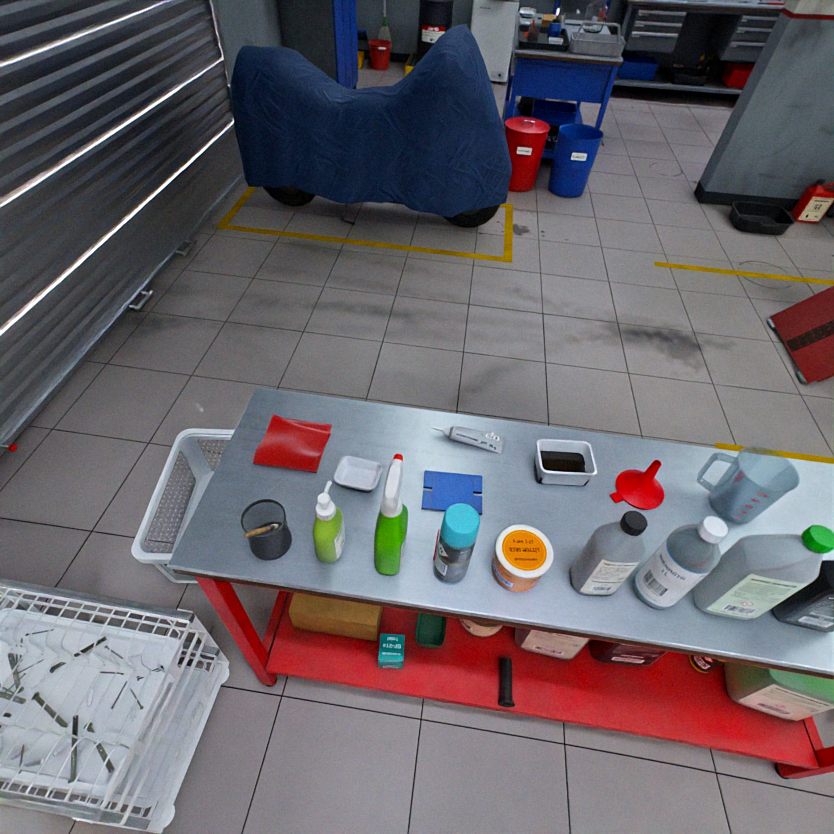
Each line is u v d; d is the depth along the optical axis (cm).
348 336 286.6
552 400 260.2
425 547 103.9
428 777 151.2
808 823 149.5
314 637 157.4
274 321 292.4
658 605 95.6
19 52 211.8
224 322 289.7
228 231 357.4
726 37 563.2
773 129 380.7
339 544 97.9
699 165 478.8
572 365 279.2
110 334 278.0
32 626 144.5
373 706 162.9
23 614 144.3
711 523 81.7
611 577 91.7
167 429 235.4
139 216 292.6
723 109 592.5
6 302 216.9
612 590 96.2
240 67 309.0
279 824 142.6
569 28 443.4
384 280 325.6
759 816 149.7
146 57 285.1
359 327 292.4
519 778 152.1
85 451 224.8
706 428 252.1
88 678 136.2
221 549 101.4
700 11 539.5
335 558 99.4
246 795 146.6
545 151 441.7
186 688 161.6
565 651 150.8
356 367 269.7
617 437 126.4
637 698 150.1
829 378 281.8
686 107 592.9
